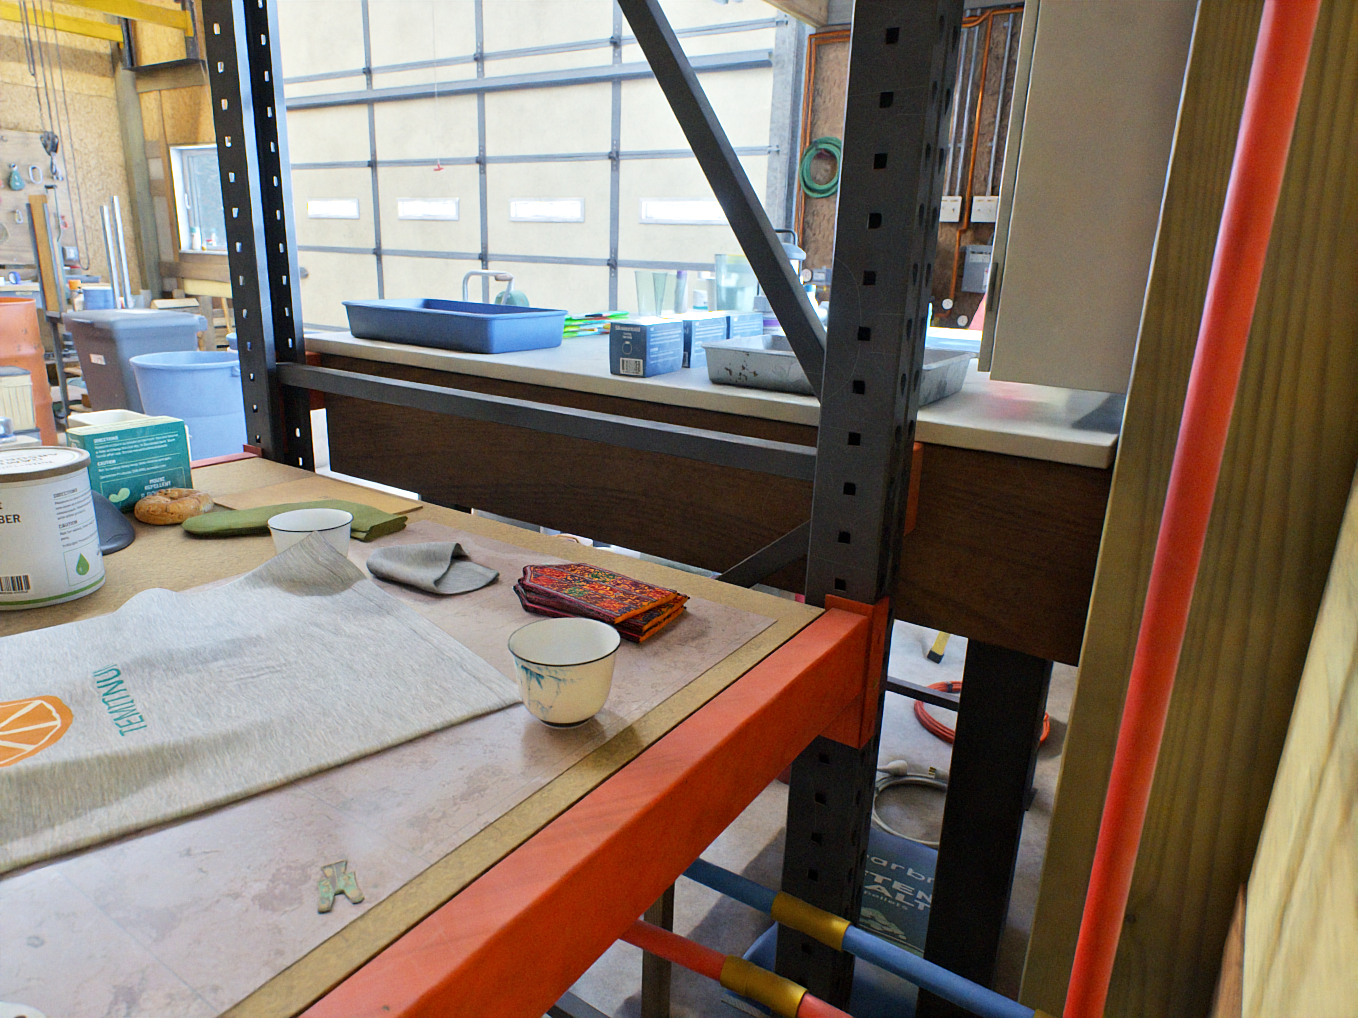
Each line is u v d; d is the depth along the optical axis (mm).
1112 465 859
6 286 6839
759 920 1783
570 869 509
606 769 610
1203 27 575
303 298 7080
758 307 1467
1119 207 838
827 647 806
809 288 1956
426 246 6166
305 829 536
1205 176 591
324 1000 415
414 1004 416
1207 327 393
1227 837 672
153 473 1141
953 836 1057
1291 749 592
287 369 1383
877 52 761
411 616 834
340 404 1483
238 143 1295
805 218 4625
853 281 817
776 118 4532
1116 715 699
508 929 465
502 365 1248
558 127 5318
